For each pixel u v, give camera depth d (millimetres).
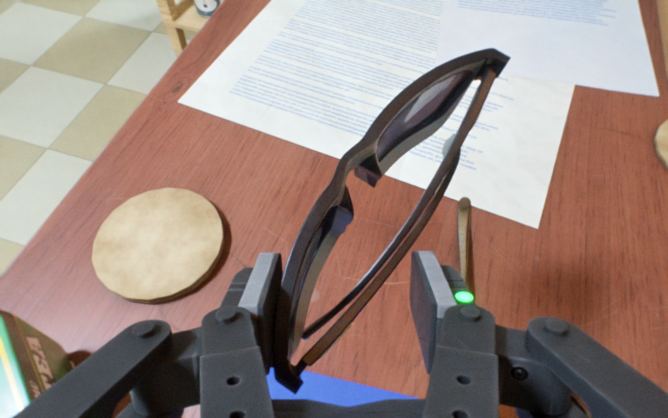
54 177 1344
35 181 1337
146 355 101
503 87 438
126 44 1683
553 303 318
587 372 92
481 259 337
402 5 513
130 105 1507
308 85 441
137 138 406
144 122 417
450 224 354
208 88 440
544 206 363
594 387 88
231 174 383
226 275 332
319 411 87
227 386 83
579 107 423
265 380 85
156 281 319
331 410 87
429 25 492
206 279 330
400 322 312
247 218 359
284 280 139
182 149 399
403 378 291
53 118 1477
